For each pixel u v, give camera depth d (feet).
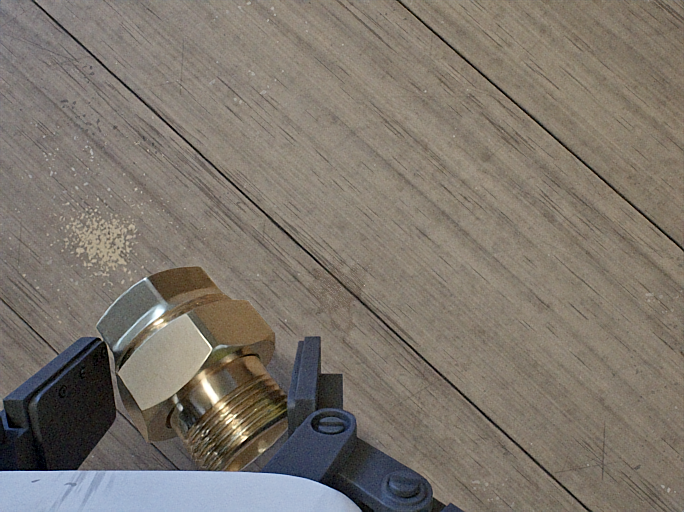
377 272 0.935
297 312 0.940
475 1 0.938
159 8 0.965
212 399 0.446
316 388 0.408
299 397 0.383
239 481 0.271
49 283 0.963
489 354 0.923
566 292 0.919
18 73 0.975
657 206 0.915
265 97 0.952
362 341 0.934
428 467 0.923
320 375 0.471
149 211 0.957
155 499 0.254
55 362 0.445
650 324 0.911
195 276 0.523
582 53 0.927
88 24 0.971
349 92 0.945
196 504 0.250
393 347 0.931
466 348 0.925
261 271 0.945
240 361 0.475
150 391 0.434
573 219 0.921
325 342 0.937
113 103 0.965
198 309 0.463
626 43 0.924
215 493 0.260
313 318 0.939
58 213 0.965
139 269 0.956
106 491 0.261
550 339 0.919
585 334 0.916
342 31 0.948
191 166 0.956
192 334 0.446
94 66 0.969
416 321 0.930
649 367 0.910
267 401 0.457
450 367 0.925
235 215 0.950
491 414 0.920
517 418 0.918
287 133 0.949
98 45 0.969
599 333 0.915
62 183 0.966
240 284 0.946
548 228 0.923
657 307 0.911
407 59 0.942
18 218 0.969
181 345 0.444
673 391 0.907
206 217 0.952
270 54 0.954
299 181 0.946
